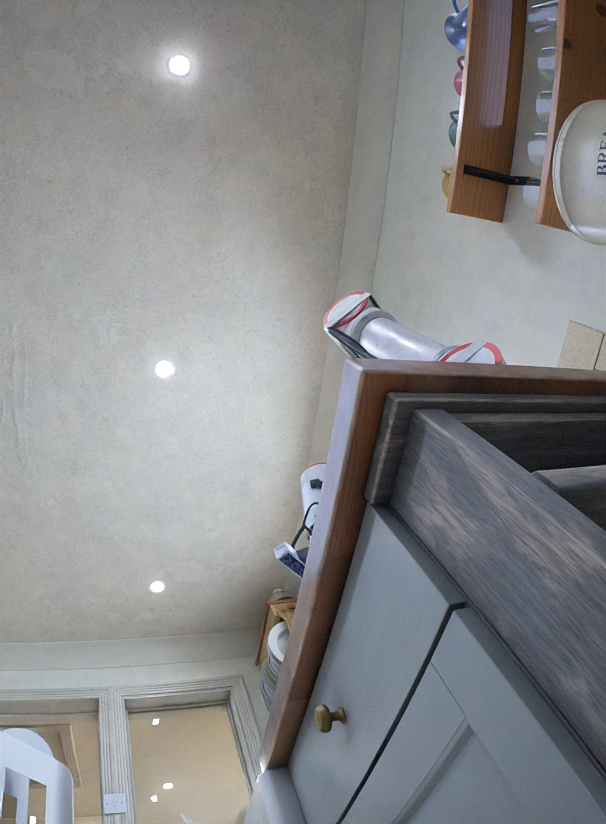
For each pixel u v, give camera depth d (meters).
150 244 1.704
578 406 0.488
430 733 0.371
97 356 1.839
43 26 1.337
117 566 2.256
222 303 1.836
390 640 0.446
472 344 0.724
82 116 1.486
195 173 1.626
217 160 1.619
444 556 0.399
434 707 0.370
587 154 0.583
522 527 0.312
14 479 1.987
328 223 1.772
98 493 2.080
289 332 1.927
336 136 1.640
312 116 1.599
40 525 2.098
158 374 1.906
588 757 0.231
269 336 1.921
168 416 1.989
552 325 0.994
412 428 0.450
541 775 0.247
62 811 1.222
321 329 1.944
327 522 0.522
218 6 1.394
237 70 1.498
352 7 1.444
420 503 0.437
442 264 1.383
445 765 0.351
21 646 2.370
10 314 1.717
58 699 2.184
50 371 1.831
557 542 0.280
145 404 1.951
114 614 2.379
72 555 2.190
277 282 1.836
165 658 2.476
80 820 3.046
